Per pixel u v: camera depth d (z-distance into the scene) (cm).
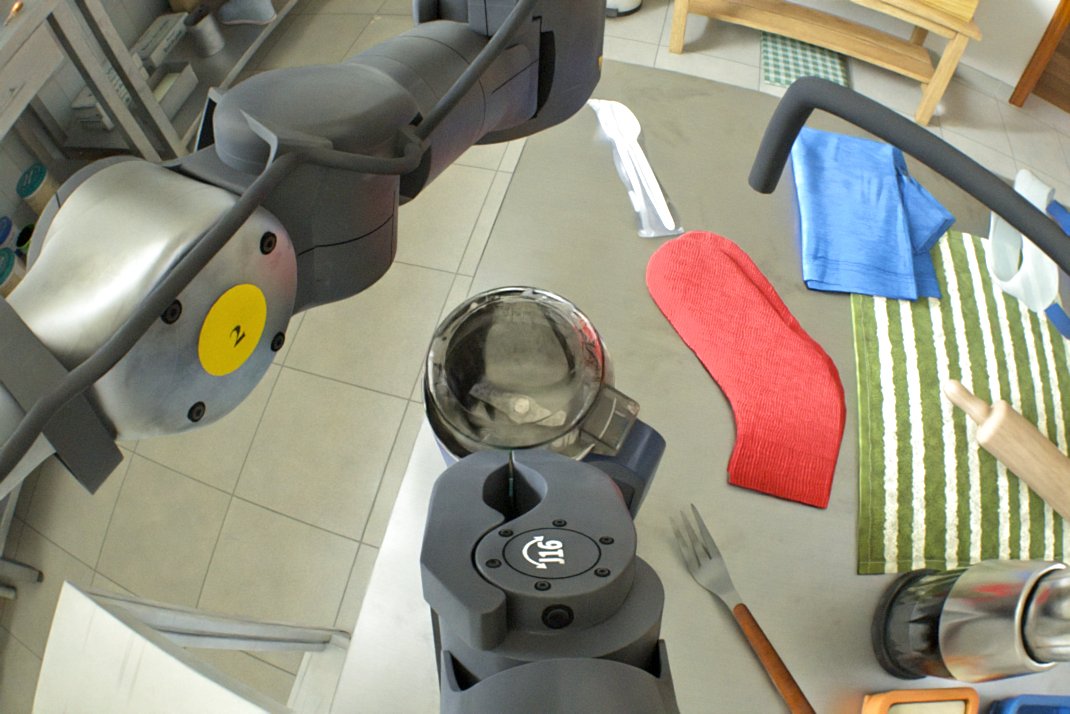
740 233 53.0
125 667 43.2
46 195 143.3
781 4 177.8
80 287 12.7
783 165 9.9
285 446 140.2
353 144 18.4
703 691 38.7
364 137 18.5
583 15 32.2
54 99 155.9
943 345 47.4
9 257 127.0
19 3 85.3
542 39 32.1
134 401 13.8
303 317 153.3
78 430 12.2
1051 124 176.3
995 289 49.3
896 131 7.6
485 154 170.8
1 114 85.2
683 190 55.0
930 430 44.5
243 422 143.0
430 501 20.8
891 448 44.2
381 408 142.9
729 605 40.0
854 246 50.6
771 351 47.8
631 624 16.5
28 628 121.4
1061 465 38.0
